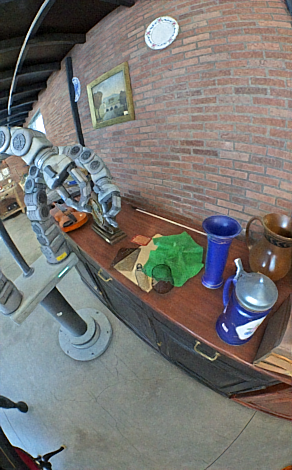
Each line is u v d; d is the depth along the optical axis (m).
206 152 0.779
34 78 1.196
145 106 0.857
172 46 0.528
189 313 0.507
